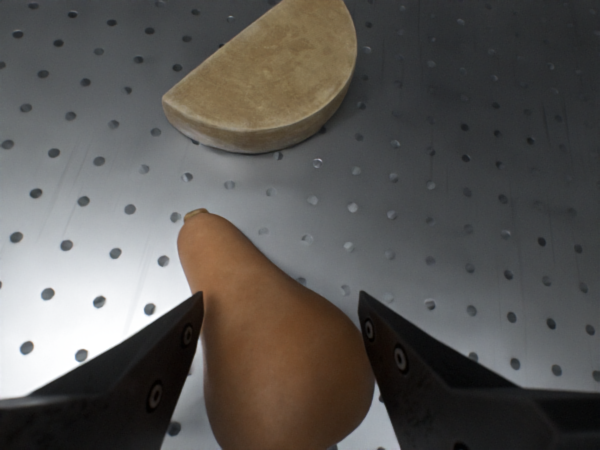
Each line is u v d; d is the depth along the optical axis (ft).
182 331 0.328
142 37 0.697
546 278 0.649
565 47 0.861
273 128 0.570
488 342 0.586
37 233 0.545
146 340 0.282
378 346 0.339
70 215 0.561
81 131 0.612
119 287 0.535
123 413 0.236
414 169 0.681
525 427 0.165
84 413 0.197
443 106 0.744
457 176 0.690
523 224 0.673
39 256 0.534
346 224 0.622
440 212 0.657
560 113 0.785
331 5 0.664
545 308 0.621
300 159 0.654
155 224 0.575
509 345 0.590
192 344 0.356
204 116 0.556
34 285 0.520
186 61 0.692
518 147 0.735
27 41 0.657
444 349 0.274
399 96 0.737
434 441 0.246
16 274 0.522
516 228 0.668
